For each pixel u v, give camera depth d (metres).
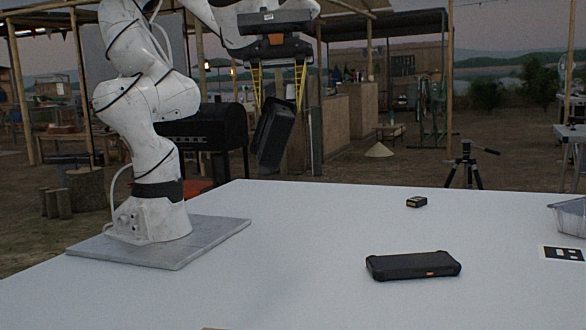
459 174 5.046
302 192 1.543
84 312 0.791
